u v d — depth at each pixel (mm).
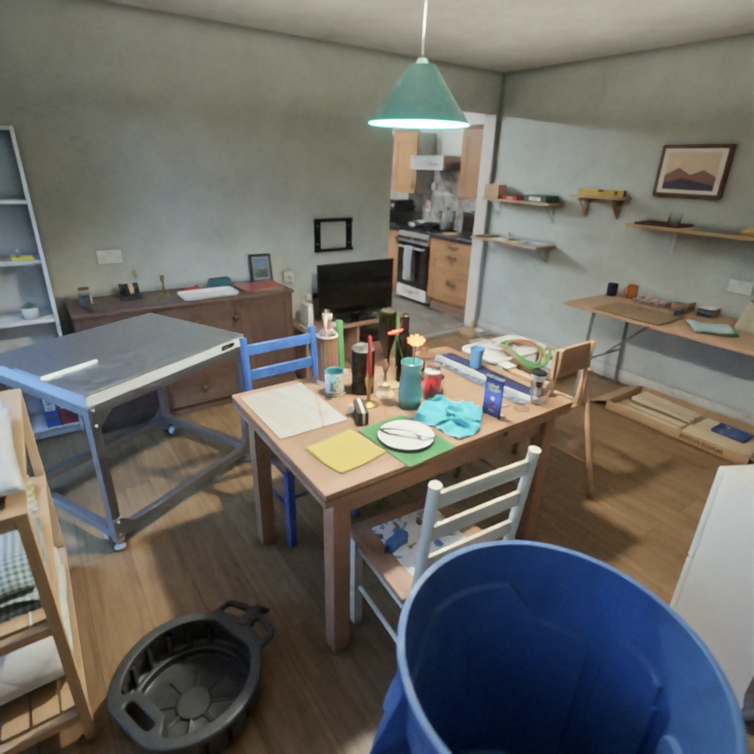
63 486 2658
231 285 3569
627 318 3307
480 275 5221
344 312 4050
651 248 3753
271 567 2168
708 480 2873
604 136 3874
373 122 1705
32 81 2701
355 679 1707
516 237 4767
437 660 1257
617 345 3751
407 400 1943
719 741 887
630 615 1147
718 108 3226
